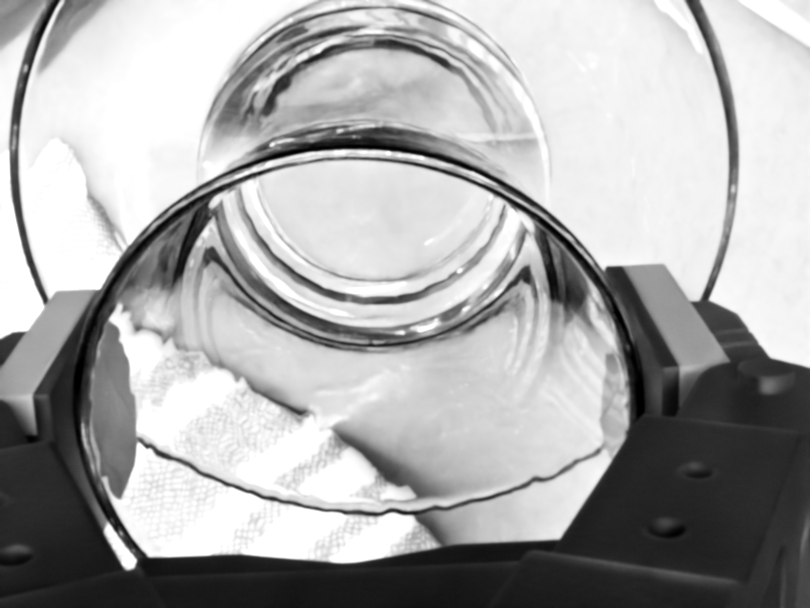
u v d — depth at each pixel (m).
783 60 0.452
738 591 0.078
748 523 0.087
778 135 0.450
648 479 0.094
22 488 0.097
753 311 0.443
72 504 0.094
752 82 0.448
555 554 0.081
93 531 0.090
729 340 0.148
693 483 0.093
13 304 0.356
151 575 0.099
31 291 0.356
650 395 0.137
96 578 0.080
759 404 0.118
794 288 0.448
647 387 0.139
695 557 0.084
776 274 0.446
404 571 0.096
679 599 0.074
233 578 0.096
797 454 0.098
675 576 0.077
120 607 0.076
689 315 0.144
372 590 0.094
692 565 0.083
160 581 0.096
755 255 0.444
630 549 0.085
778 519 0.092
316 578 0.095
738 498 0.091
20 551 0.089
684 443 0.099
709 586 0.076
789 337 0.447
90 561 0.086
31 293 0.356
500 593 0.076
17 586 0.084
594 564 0.079
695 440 0.100
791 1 0.454
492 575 0.095
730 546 0.085
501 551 0.100
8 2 0.350
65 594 0.078
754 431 0.101
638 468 0.096
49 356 0.140
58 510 0.093
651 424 0.103
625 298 0.150
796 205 0.450
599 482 0.094
